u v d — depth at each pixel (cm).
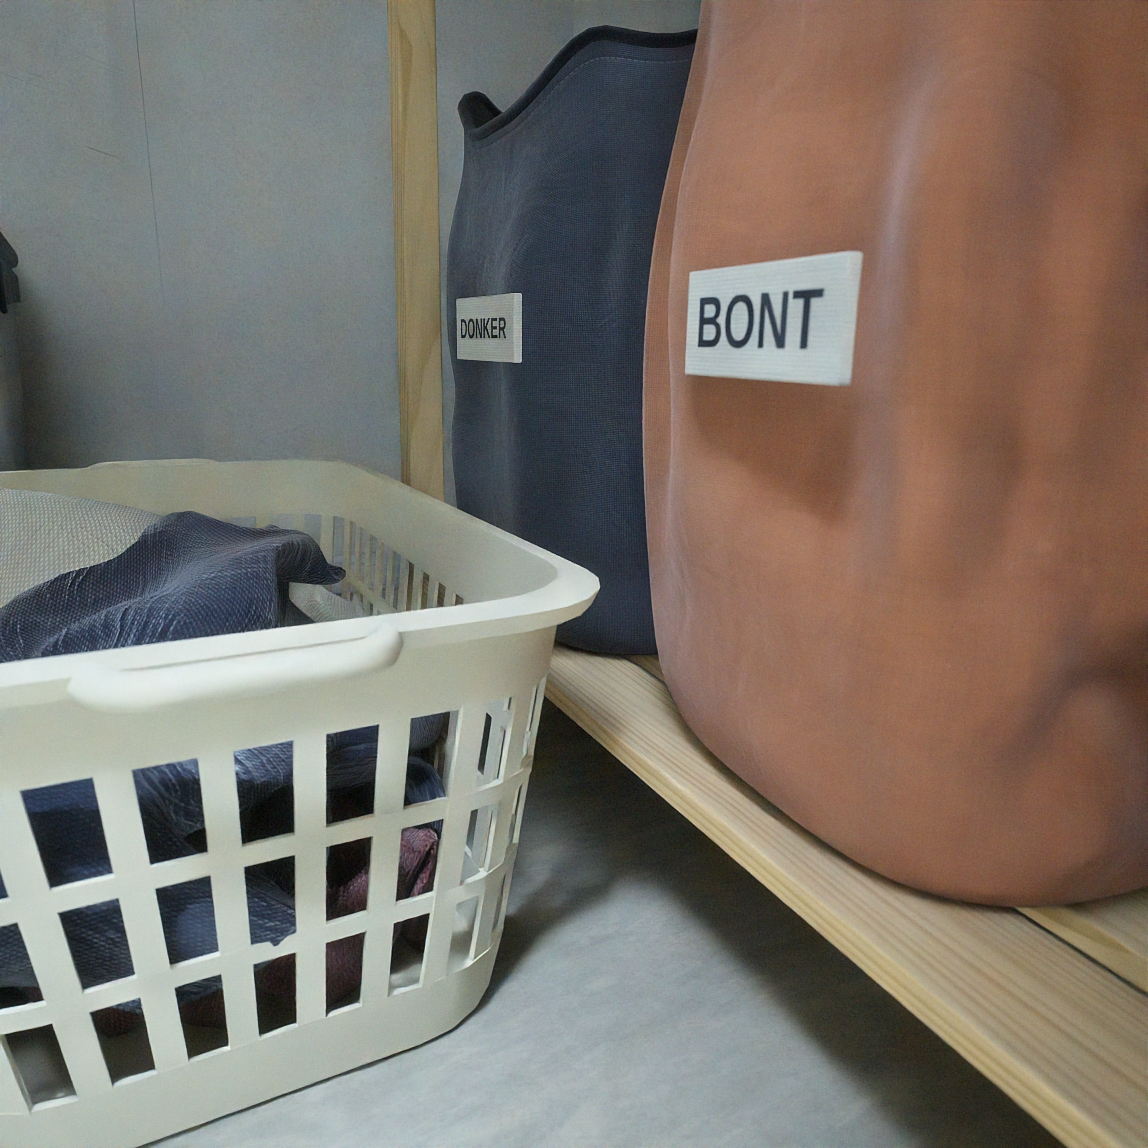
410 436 81.4
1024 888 34.1
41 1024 35.5
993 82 27.7
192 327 113.3
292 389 120.4
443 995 45.6
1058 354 29.2
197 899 37.5
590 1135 41.4
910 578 31.6
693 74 44.3
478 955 46.6
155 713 33.4
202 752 34.8
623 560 60.5
